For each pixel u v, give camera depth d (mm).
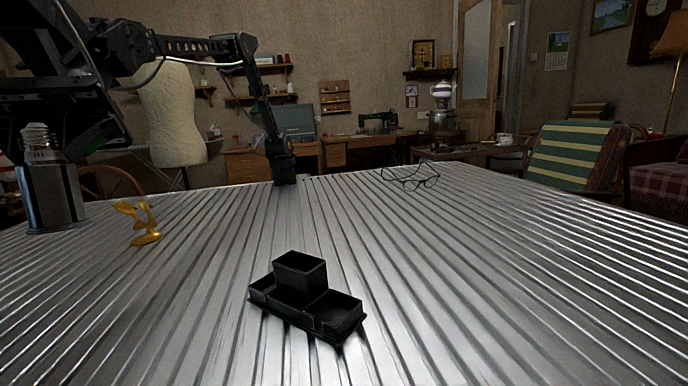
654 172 2192
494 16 2605
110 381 326
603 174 1451
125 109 3006
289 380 323
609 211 661
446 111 1990
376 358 327
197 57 2866
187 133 1828
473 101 3116
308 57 3147
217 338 394
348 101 3324
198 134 1899
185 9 2863
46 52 311
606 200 1433
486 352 324
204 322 409
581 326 347
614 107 3218
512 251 531
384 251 577
